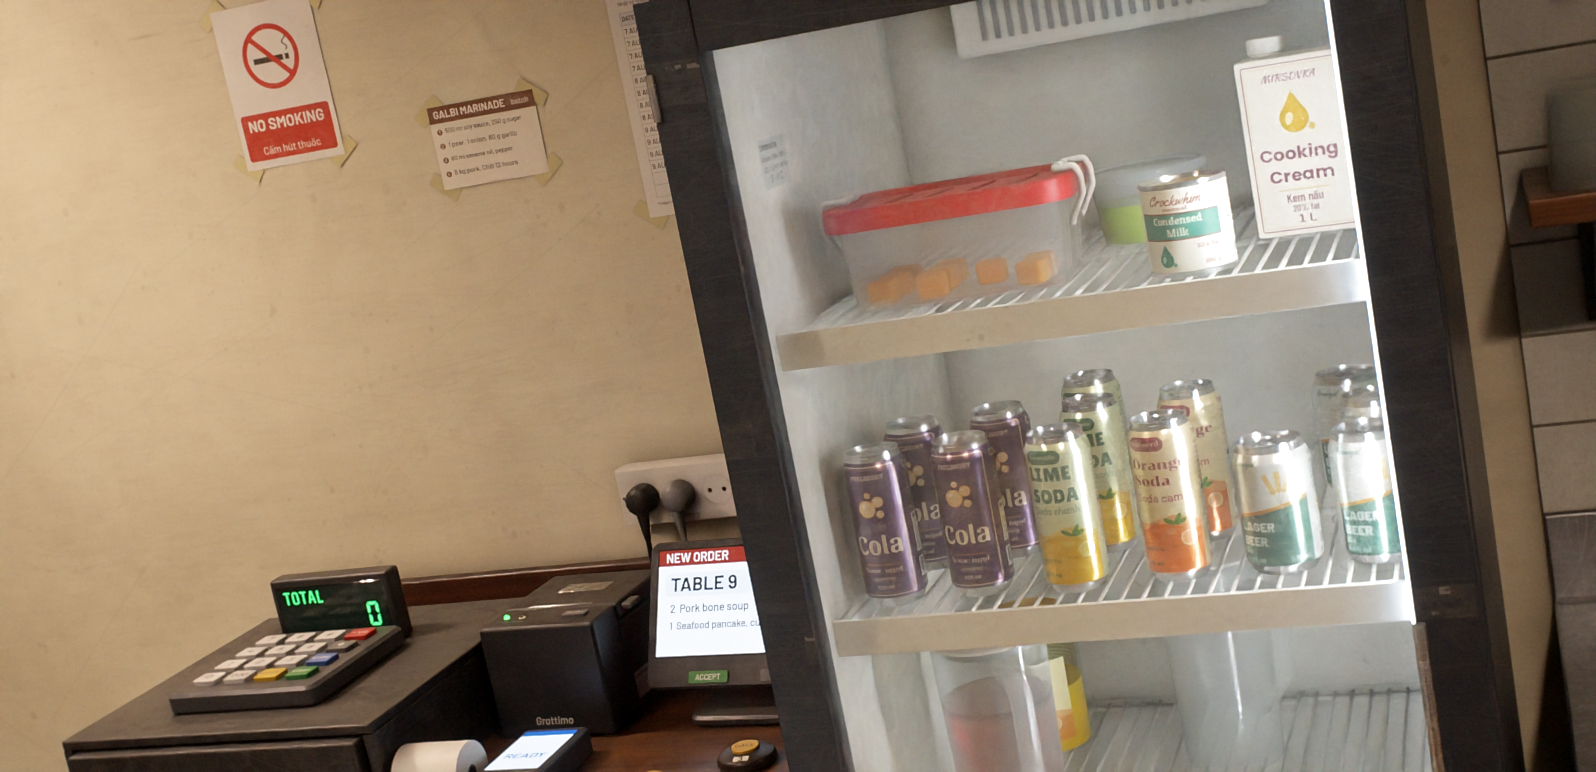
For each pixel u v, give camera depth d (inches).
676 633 85.15
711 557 85.34
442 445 98.46
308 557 102.86
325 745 79.56
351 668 85.56
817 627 65.71
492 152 93.52
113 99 100.02
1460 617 58.08
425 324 97.10
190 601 106.17
